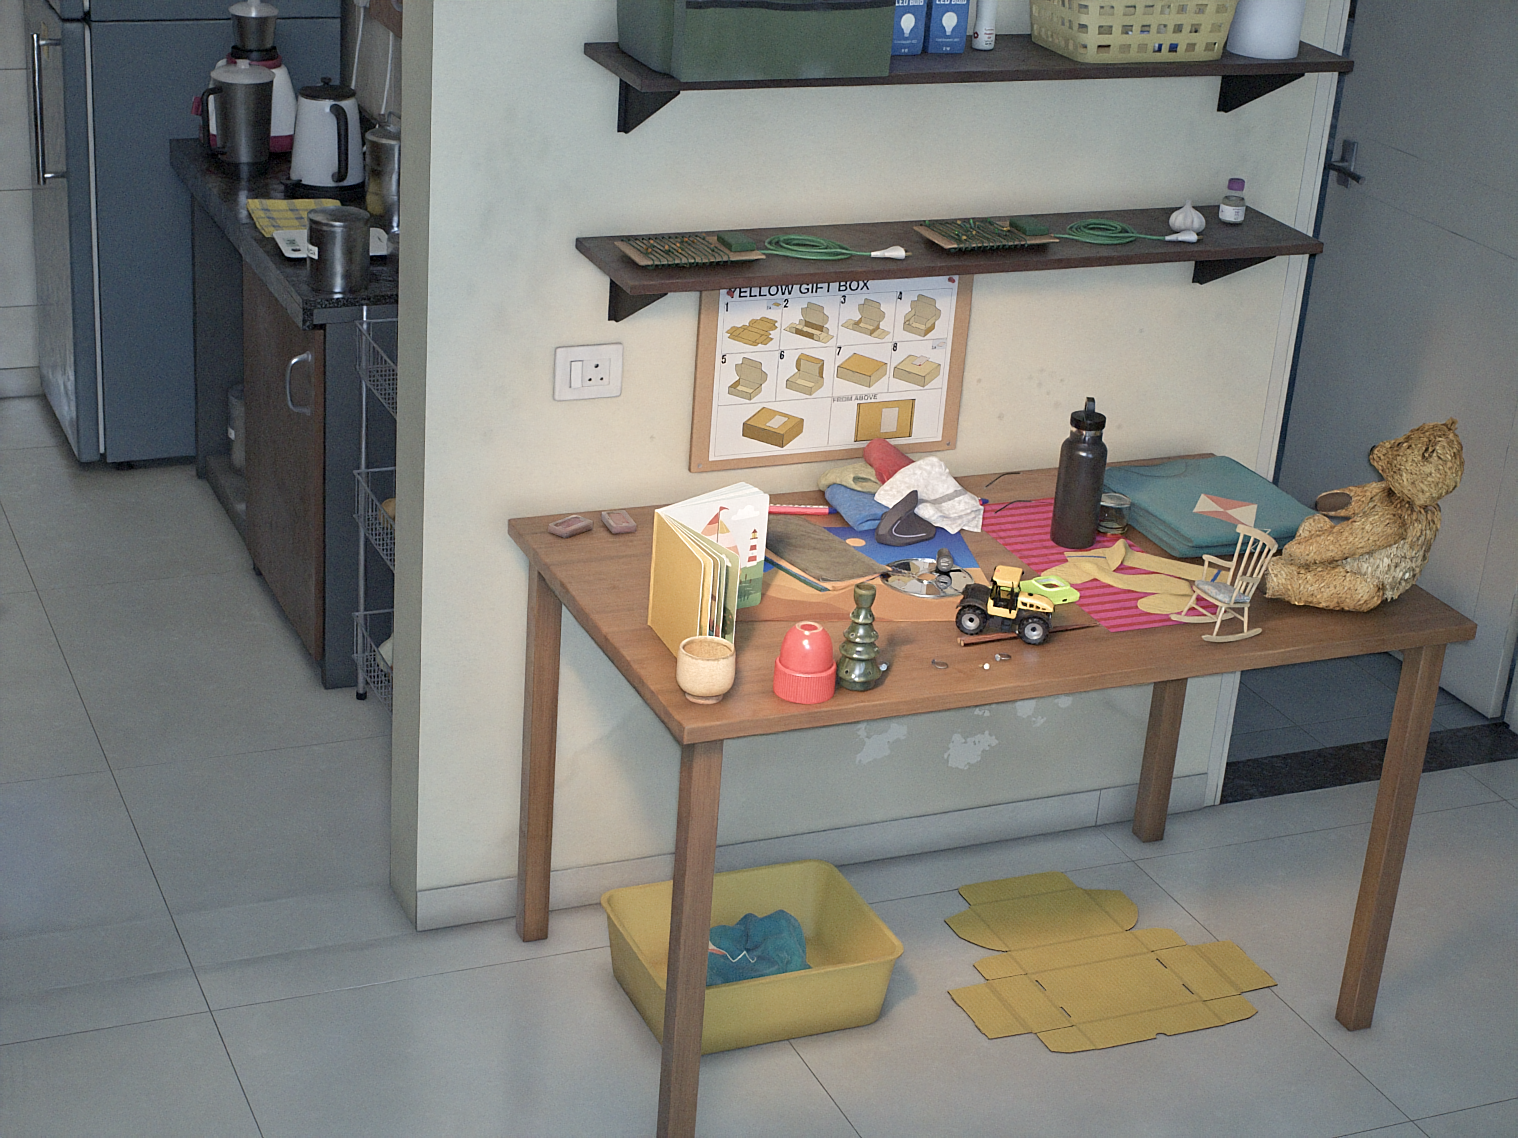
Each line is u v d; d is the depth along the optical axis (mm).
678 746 4379
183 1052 3952
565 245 3924
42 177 5757
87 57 5668
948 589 3897
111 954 4189
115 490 5992
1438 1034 4237
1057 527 4082
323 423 4895
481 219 3853
